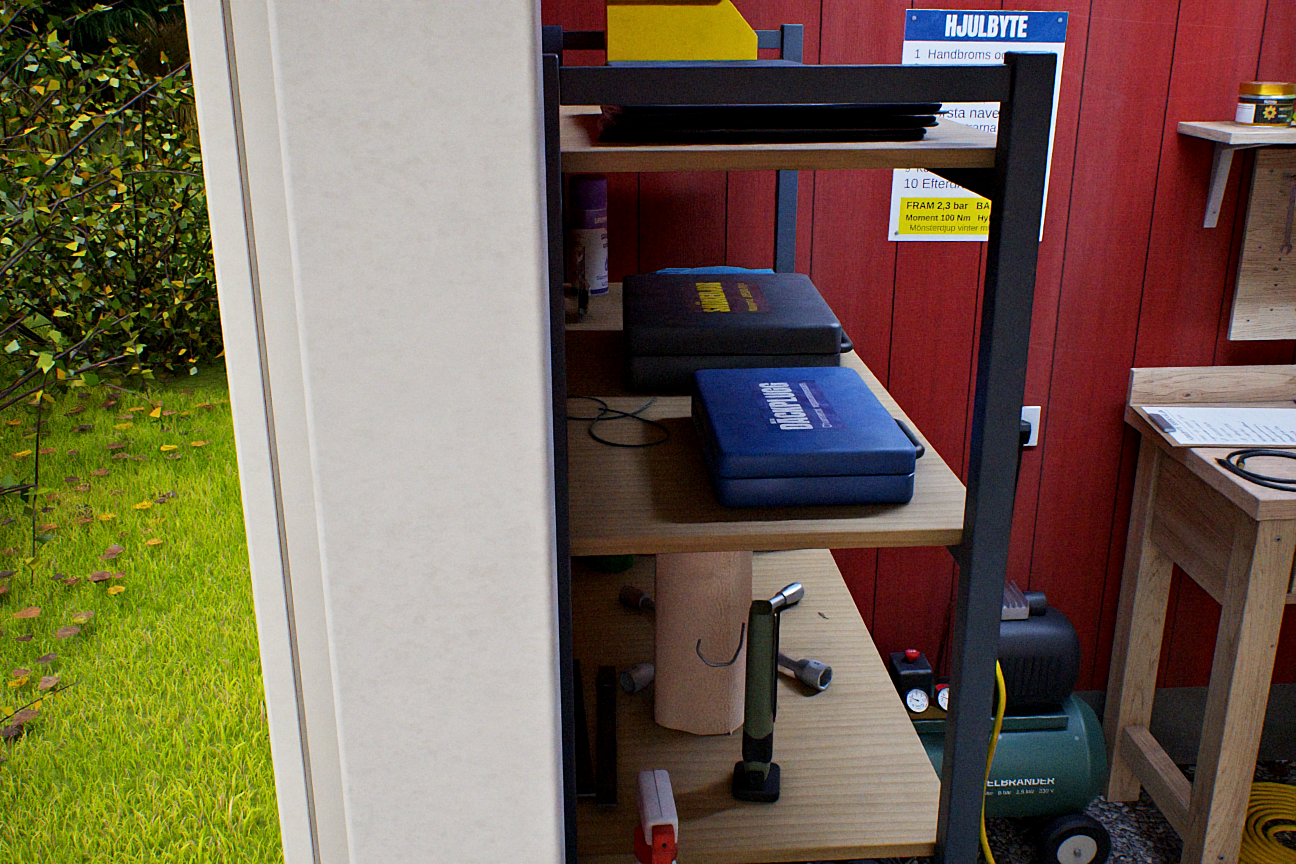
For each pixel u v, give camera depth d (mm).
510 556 484
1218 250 2427
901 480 1241
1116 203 2385
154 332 5566
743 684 1510
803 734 1505
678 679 1487
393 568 482
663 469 1348
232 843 2529
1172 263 2430
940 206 2365
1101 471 2566
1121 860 2502
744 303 1693
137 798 2690
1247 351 2499
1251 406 2446
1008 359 1103
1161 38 2289
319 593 587
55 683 3097
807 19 2241
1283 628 2714
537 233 444
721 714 1495
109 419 5031
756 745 1366
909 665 2416
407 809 518
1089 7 2265
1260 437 2260
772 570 1936
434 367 457
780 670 1648
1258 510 2005
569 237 2343
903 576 2617
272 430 563
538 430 468
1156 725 2778
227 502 4197
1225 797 2231
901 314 2431
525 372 460
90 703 3034
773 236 2366
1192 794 2303
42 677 3114
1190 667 2732
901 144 1100
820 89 1022
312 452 466
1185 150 2360
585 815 1357
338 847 634
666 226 2347
